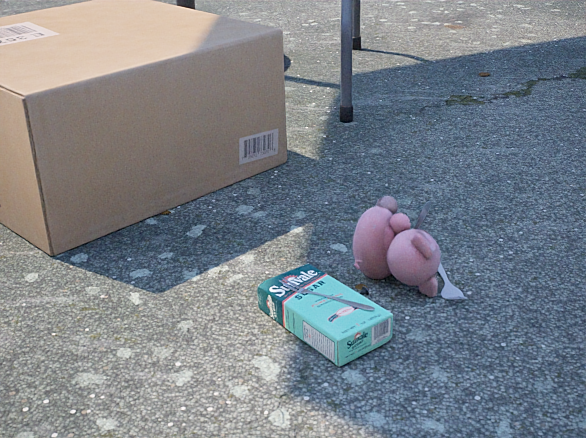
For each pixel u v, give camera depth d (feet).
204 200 4.632
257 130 4.817
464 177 4.836
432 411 2.955
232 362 3.248
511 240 4.114
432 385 3.089
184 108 4.372
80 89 3.883
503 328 3.418
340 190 4.711
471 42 7.664
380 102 6.132
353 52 7.443
